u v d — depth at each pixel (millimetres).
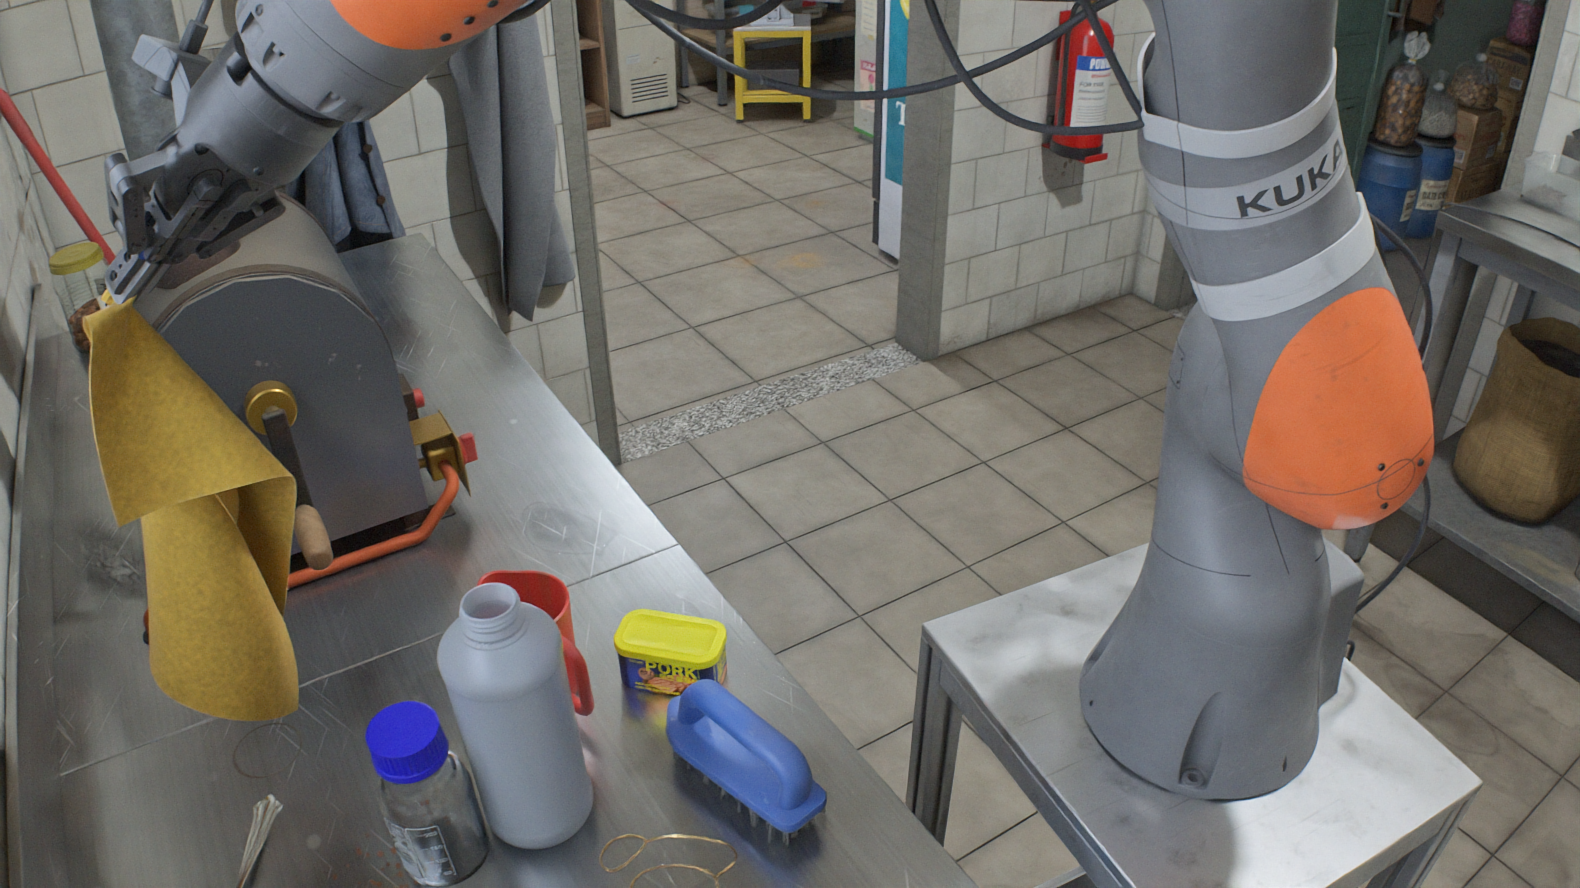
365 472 1038
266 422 905
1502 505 2188
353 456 1023
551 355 2501
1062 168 3128
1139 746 942
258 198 585
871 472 2731
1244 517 868
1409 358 689
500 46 1970
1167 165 655
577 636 986
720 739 839
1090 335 3343
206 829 790
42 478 1131
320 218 1875
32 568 964
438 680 937
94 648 955
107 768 834
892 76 3432
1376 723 987
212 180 525
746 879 772
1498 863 1704
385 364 997
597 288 2479
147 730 873
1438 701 2039
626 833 806
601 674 946
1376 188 3838
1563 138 2180
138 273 554
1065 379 3116
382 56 485
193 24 537
